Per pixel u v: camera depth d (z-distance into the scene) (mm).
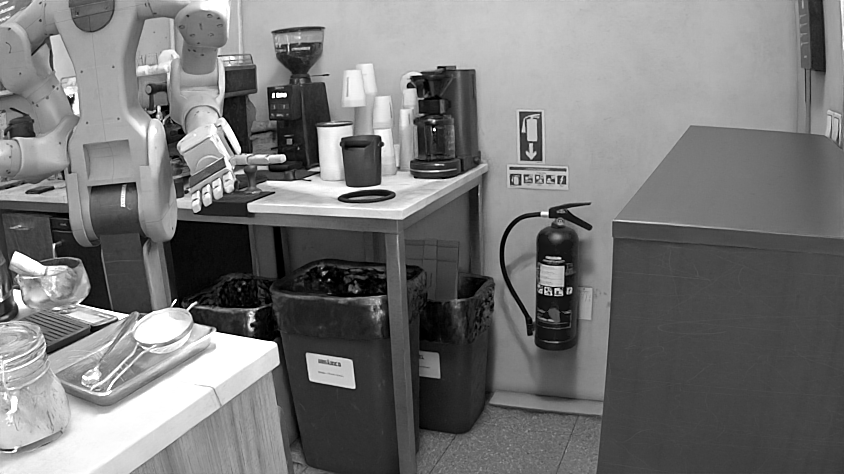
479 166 2404
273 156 1085
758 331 661
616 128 2266
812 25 1543
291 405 2319
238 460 725
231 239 2558
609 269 2394
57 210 2313
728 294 669
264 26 2671
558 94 2313
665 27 2114
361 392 2000
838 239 592
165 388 658
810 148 1251
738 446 696
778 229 633
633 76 2199
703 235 661
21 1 3222
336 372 2013
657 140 2222
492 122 2426
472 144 2326
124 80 1235
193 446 650
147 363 716
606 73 2232
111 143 1279
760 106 2053
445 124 2155
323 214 1847
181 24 1231
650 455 750
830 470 645
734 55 2046
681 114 2168
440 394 2348
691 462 728
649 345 723
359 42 2537
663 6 2098
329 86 2628
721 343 683
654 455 748
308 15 2587
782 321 646
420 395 2380
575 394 2558
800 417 654
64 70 3188
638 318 722
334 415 2067
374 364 1955
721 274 668
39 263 863
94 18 1164
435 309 2228
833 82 1478
